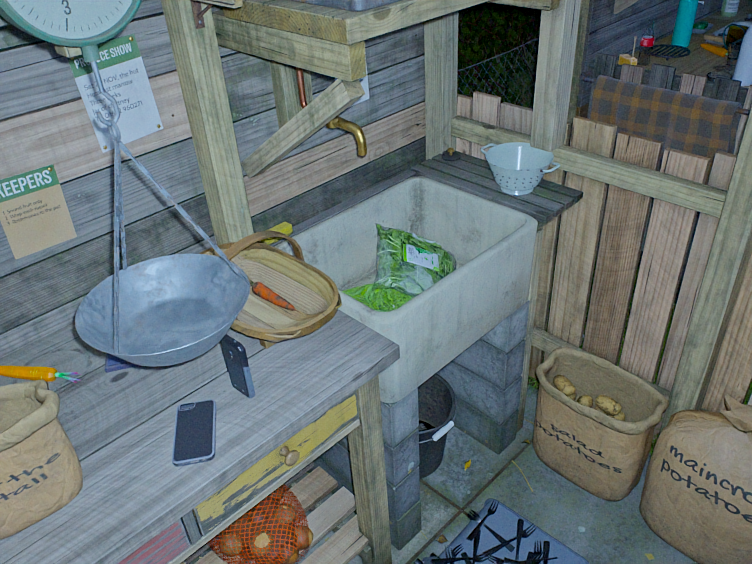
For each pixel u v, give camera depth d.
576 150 1.830
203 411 1.195
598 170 1.784
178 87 1.464
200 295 1.195
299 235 1.721
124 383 1.284
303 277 1.415
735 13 3.204
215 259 1.187
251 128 1.646
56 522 1.027
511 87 5.019
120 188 0.999
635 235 1.834
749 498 1.584
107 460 1.125
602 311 2.037
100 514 1.035
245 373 1.185
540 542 1.615
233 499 1.209
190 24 1.349
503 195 1.845
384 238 1.780
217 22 1.434
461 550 1.623
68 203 1.386
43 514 1.020
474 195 1.854
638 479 1.981
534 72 5.093
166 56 1.417
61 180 1.357
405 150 2.103
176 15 1.340
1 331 1.387
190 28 1.352
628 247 1.867
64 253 1.421
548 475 2.090
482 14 4.731
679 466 1.703
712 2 3.235
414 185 1.968
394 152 2.068
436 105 2.048
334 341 1.356
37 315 1.430
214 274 1.186
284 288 1.443
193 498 1.067
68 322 1.489
